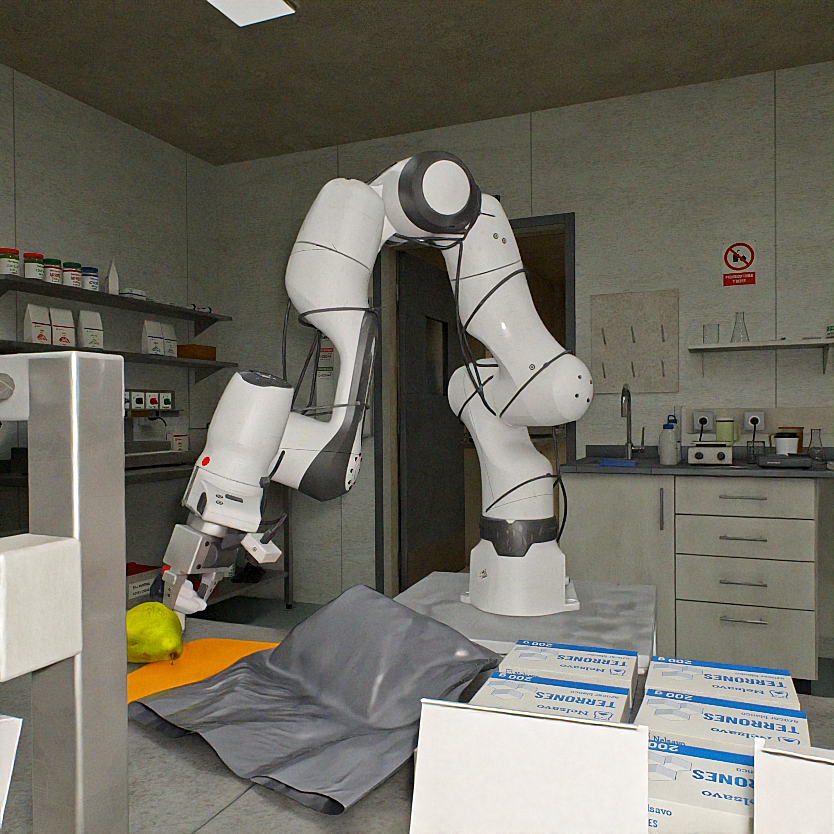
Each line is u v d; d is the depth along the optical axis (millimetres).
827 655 3345
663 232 3600
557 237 6594
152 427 4120
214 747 570
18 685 747
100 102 3688
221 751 568
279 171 4456
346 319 953
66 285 3324
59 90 3548
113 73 3378
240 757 569
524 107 3791
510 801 382
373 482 4232
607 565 3073
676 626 2969
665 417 3606
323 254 947
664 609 2987
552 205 3811
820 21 2980
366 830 480
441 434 4912
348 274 956
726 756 513
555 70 3386
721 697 625
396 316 4386
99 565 328
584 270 3751
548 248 7030
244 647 851
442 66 3337
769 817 344
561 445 6622
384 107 3777
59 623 303
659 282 3610
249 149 4355
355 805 511
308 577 4408
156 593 866
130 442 3547
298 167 4403
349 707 661
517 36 3078
